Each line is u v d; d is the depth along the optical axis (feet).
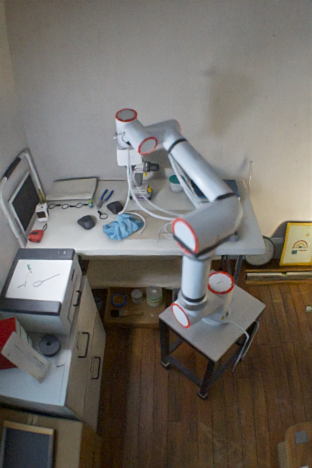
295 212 6.956
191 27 4.204
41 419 3.694
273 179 6.340
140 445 4.695
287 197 6.660
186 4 3.897
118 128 3.550
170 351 5.449
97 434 4.451
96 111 5.340
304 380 5.450
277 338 6.241
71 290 4.422
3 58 4.163
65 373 3.772
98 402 5.277
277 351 6.011
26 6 3.717
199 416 5.104
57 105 5.208
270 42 4.282
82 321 4.648
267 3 3.746
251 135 5.644
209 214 2.885
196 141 5.790
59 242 5.024
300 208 6.866
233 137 5.697
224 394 5.421
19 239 5.215
